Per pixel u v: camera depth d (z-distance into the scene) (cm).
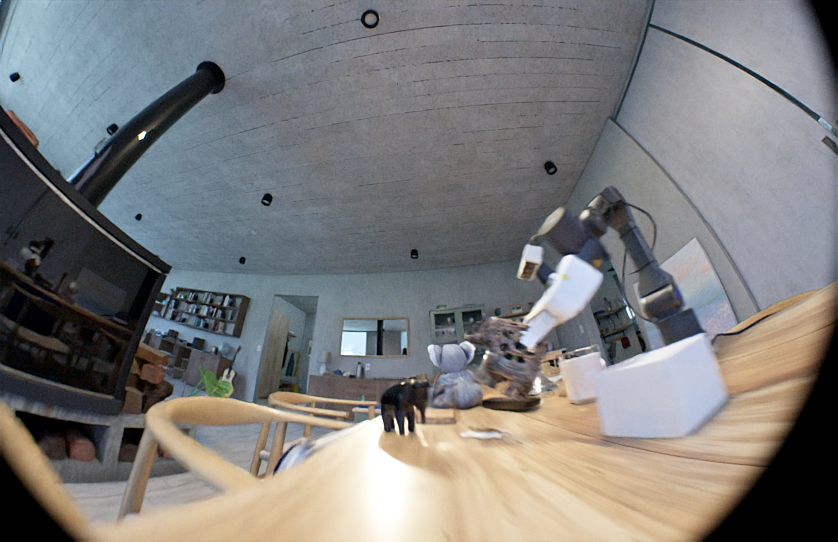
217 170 266.4
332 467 14.1
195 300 470.6
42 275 37.2
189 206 325.0
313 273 492.8
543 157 247.6
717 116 77.4
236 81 183.1
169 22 130.9
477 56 171.0
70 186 53.5
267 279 505.9
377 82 192.1
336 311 434.4
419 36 161.8
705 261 89.3
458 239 379.8
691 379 7.7
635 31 126.7
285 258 443.5
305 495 8.8
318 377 315.0
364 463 15.7
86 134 199.2
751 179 57.1
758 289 46.9
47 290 37.9
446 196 301.0
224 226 364.9
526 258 29.6
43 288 36.4
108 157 83.5
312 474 12.2
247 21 145.0
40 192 40.1
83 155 227.1
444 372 55.9
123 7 107.3
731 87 61.0
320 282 483.7
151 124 112.1
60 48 105.9
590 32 139.4
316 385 306.1
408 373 337.8
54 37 93.9
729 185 74.7
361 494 9.8
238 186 288.9
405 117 218.0
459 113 212.9
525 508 6.2
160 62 155.6
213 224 362.0
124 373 60.0
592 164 238.7
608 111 193.0
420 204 313.1
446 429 28.2
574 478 7.5
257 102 201.3
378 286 458.6
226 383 135.0
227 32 148.9
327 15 148.8
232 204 318.2
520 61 170.0
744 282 57.8
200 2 125.7
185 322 435.8
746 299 52.9
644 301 32.4
